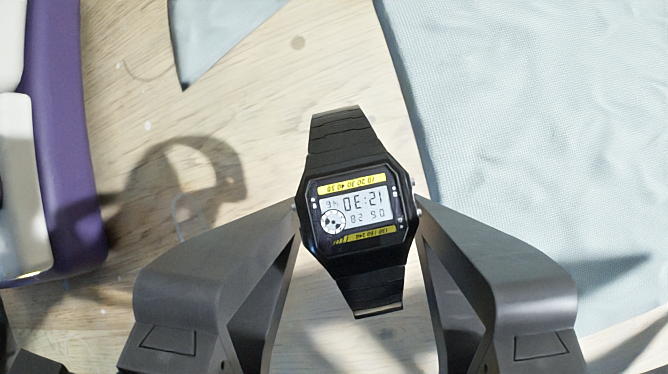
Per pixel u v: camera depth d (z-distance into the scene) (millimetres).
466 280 85
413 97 238
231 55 274
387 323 251
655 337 191
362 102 248
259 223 110
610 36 193
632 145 194
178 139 291
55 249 251
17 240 214
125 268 317
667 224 187
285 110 264
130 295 317
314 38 255
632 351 198
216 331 73
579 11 199
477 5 220
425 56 233
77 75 298
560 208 213
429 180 238
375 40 243
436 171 236
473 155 228
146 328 73
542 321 67
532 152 217
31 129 242
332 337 263
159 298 73
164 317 73
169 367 66
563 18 203
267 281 119
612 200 201
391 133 244
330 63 253
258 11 264
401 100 241
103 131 317
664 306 189
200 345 71
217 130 280
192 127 286
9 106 222
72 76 291
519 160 220
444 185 235
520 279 71
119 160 311
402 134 242
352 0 246
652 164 190
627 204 197
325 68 254
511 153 221
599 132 202
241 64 272
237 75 273
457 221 108
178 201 294
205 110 282
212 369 68
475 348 98
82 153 292
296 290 269
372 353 255
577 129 207
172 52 290
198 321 73
